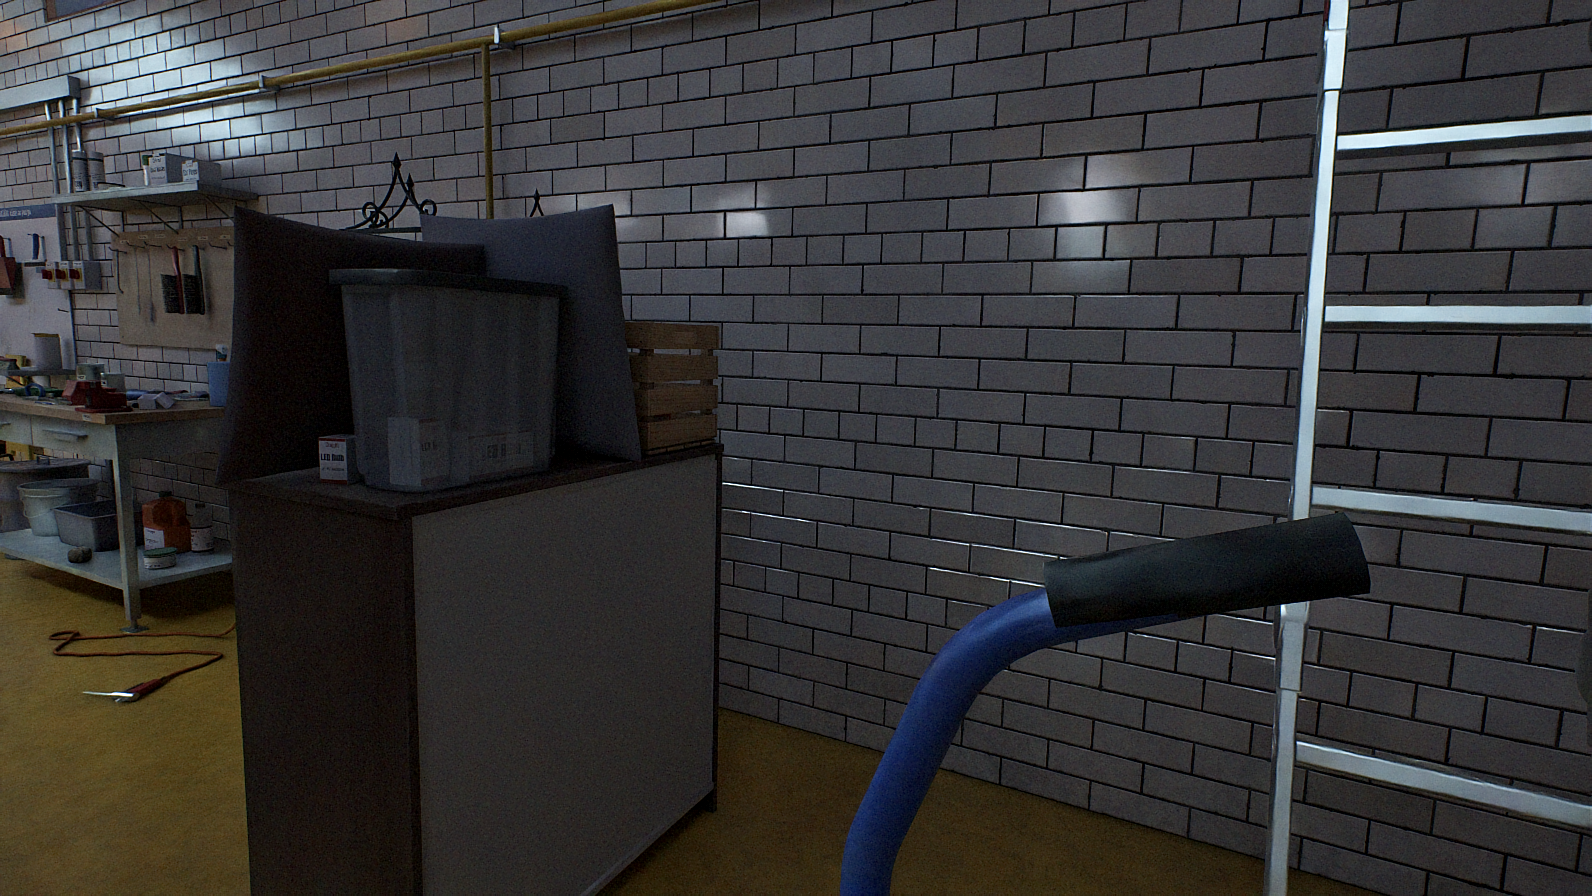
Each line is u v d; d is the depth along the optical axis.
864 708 2.454
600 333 1.576
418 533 1.244
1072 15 1.992
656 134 2.592
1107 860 1.964
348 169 3.301
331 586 1.299
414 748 1.257
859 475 2.383
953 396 2.226
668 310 2.640
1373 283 1.769
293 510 1.326
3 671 2.862
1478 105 1.661
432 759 1.304
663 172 2.595
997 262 2.135
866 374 2.340
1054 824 2.103
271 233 1.237
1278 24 1.801
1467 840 1.795
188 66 3.734
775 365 2.476
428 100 3.050
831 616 2.474
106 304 4.296
